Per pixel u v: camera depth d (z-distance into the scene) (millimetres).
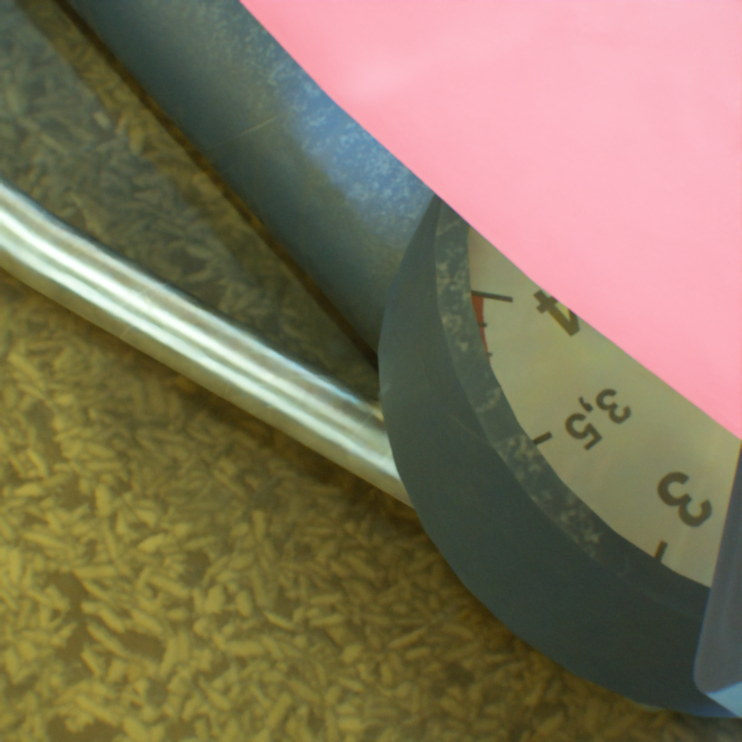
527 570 144
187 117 188
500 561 146
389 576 184
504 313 152
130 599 176
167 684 173
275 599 180
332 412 173
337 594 182
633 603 138
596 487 147
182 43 184
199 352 173
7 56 201
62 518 178
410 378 151
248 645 177
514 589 148
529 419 148
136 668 173
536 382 150
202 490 183
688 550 146
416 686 179
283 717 175
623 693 152
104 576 176
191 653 175
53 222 175
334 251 181
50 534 177
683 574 145
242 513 183
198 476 184
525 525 140
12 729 167
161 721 171
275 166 182
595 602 141
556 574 141
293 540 183
